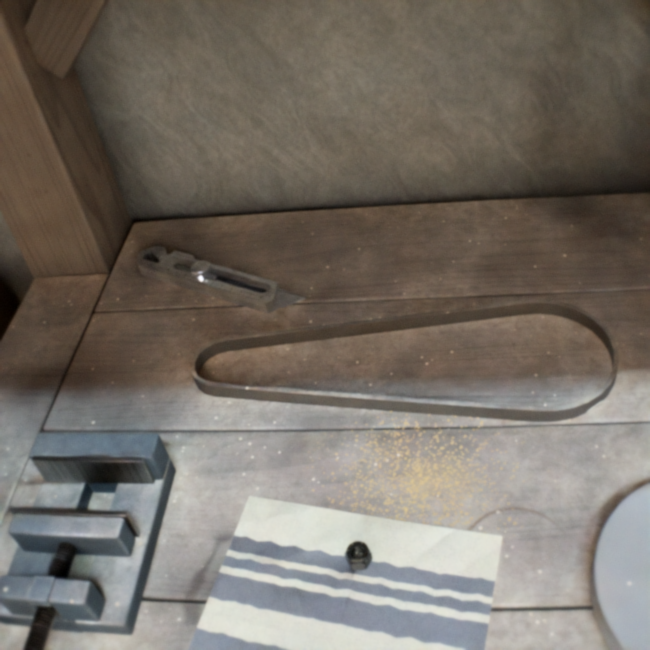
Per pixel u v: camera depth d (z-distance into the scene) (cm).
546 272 60.4
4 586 41.5
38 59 56.8
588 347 54.0
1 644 43.3
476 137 66.1
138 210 75.2
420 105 64.4
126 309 64.6
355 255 65.3
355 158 68.8
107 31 62.0
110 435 48.8
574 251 61.8
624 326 55.0
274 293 61.4
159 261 67.0
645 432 48.0
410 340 57.1
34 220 65.3
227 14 60.2
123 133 69.1
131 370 59.0
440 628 40.6
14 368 61.1
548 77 61.4
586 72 60.7
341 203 72.5
